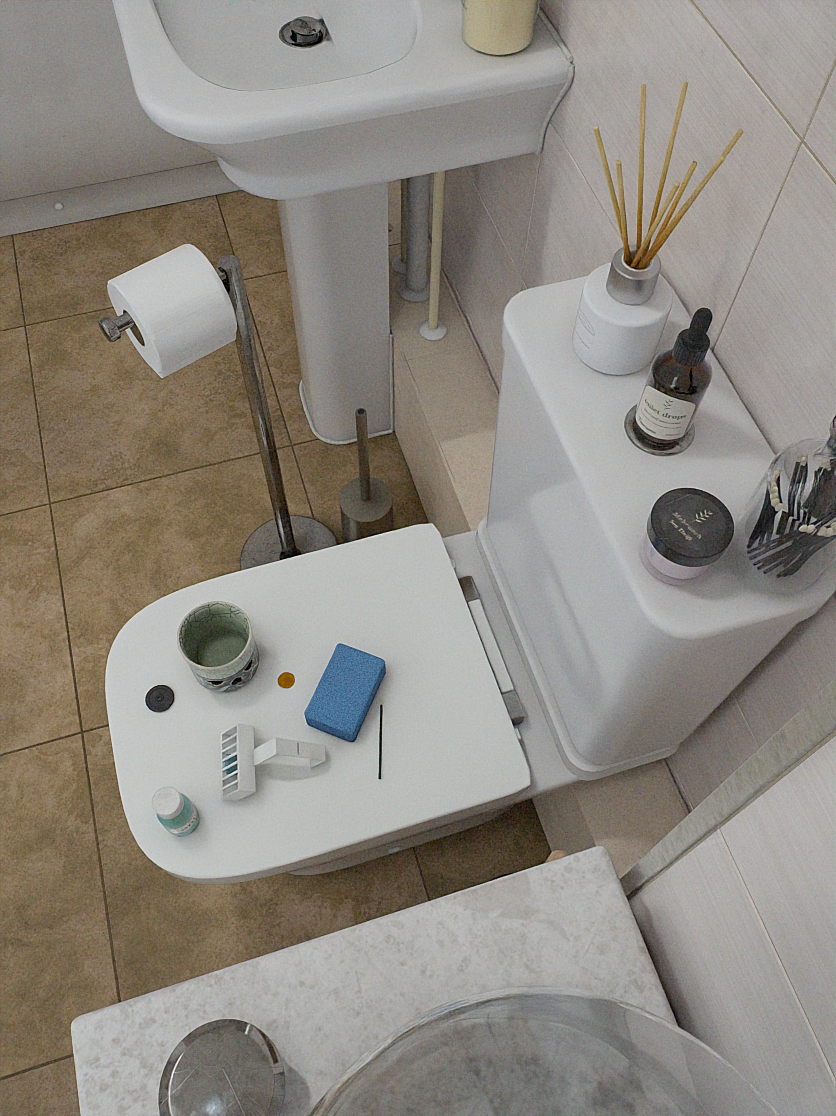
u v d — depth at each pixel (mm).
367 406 1723
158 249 2043
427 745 1019
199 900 1374
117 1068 499
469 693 1050
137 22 984
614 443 783
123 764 1007
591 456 776
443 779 1001
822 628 786
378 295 1492
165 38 973
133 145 1932
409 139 1015
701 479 766
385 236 1392
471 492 1420
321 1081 497
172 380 1861
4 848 1408
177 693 1047
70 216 2063
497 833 1427
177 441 1787
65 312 1948
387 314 1535
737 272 773
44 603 1612
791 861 358
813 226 666
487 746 1019
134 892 1379
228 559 1660
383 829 975
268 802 987
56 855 1404
